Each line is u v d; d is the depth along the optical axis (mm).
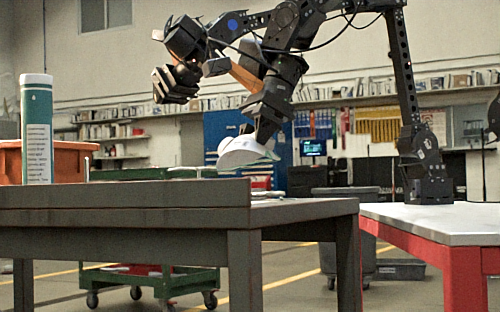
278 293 4754
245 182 902
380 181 11771
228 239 917
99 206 1024
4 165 1326
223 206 919
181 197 952
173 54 1466
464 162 11089
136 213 990
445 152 11251
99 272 4214
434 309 4022
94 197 1029
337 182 11955
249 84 1149
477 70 11016
